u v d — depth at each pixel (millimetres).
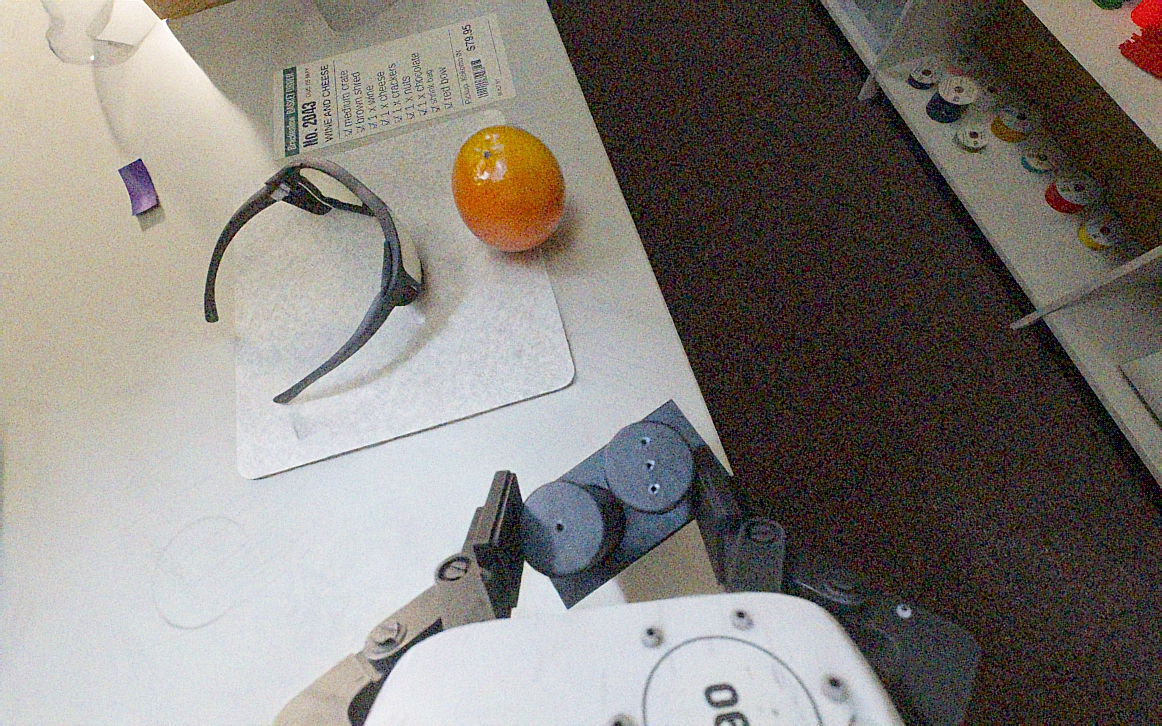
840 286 1269
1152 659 949
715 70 1554
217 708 261
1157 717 920
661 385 297
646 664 86
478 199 270
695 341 1257
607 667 87
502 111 383
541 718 79
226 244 329
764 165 1417
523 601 264
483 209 273
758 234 1343
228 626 274
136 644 276
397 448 299
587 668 87
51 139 421
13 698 272
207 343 338
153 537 295
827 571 116
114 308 355
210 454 310
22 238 386
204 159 396
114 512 303
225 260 360
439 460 294
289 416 309
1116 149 1117
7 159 418
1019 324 1167
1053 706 940
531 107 381
